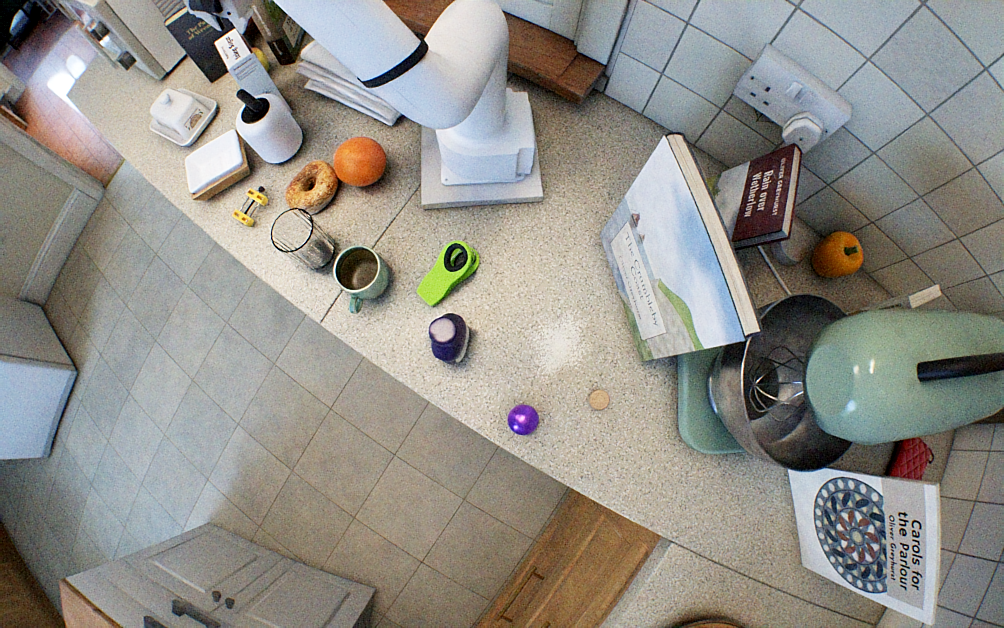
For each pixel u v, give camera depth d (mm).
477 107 470
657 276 460
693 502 534
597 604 636
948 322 242
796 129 445
